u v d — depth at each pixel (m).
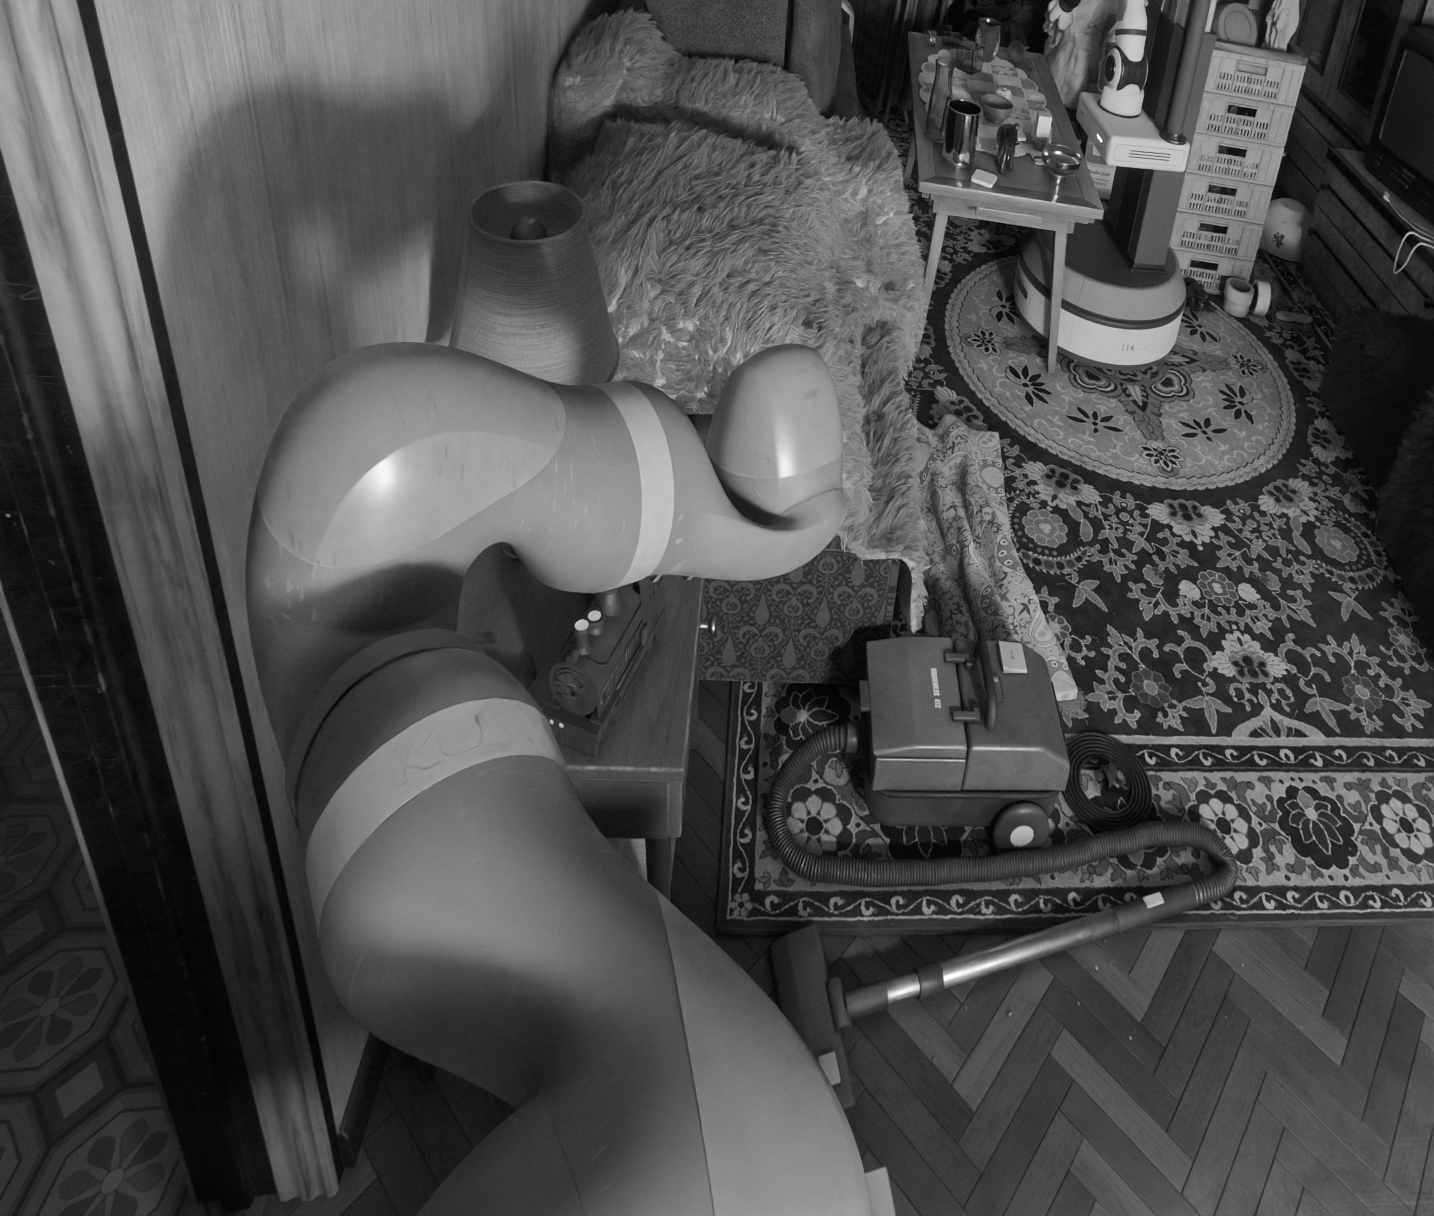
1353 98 4.233
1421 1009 1.857
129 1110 1.432
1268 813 2.124
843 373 1.922
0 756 1.782
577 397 0.763
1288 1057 1.749
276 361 1.082
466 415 0.638
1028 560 2.602
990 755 1.856
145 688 1.009
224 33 0.945
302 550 0.591
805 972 1.681
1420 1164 1.655
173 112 0.872
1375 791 2.214
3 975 1.535
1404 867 2.076
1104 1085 1.665
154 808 1.075
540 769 0.535
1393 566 2.826
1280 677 2.431
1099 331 3.242
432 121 1.538
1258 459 3.119
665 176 2.003
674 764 1.283
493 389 0.669
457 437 0.629
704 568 0.864
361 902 0.477
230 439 0.996
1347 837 2.110
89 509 0.920
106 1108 1.431
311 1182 1.373
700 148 2.140
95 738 1.012
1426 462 2.659
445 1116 1.481
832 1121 0.458
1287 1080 1.720
